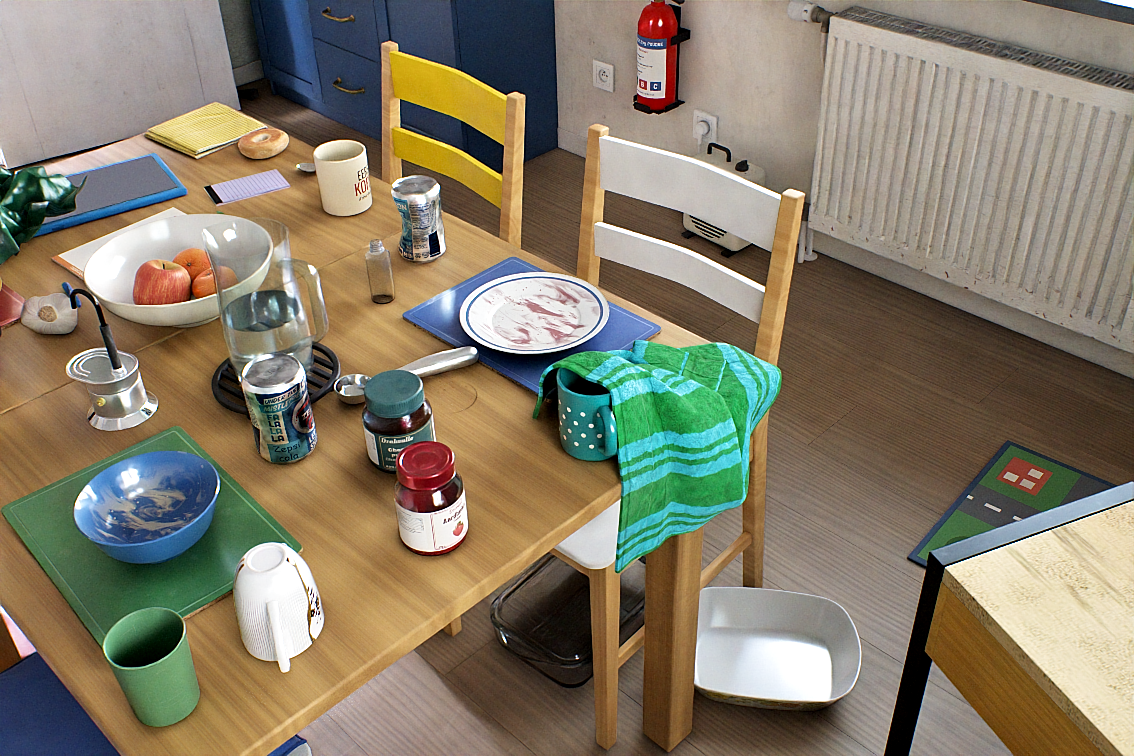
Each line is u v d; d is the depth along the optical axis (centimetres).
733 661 199.6
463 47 328.4
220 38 389.3
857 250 305.0
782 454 245.7
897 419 254.4
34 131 369.6
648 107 319.5
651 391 129.7
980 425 251.9
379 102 366.3
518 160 200.3
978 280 267.7
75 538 121.2
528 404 139.1
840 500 233.5
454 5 319.9
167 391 143.3
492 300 155.2
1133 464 240.1
